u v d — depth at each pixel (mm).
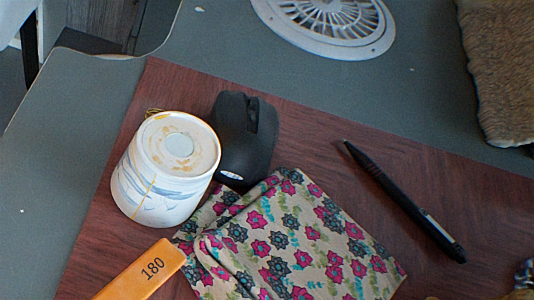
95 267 261
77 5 1474
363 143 340
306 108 353
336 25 408
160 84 348
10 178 289
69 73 346
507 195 329
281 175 301
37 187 288
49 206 281
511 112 364
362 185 318
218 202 290
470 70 404
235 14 411
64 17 1528
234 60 377
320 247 266
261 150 281
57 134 313
